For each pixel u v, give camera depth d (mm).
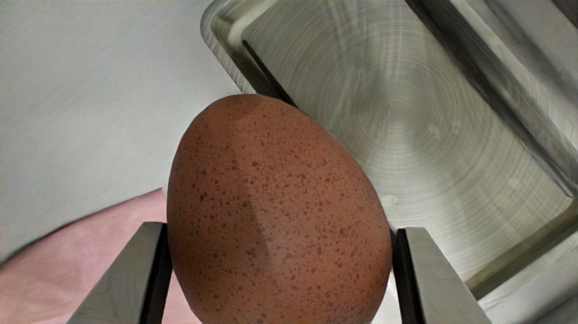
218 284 134
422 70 399
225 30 423
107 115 449
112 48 453
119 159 444
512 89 373
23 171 460
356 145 404
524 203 379
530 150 375
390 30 406
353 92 408
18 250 456
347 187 138
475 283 379
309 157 134
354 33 411
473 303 135
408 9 405
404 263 147
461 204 387
